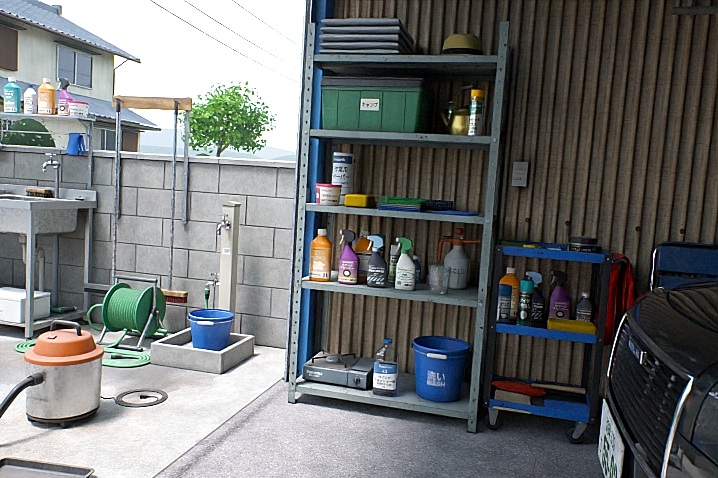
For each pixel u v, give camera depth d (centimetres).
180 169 390.2
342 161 303.0
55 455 223.2
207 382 310.6
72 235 415.2
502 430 272.4
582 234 291.9
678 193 281.1
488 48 296.9
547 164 293.5
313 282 282.8
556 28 288.5
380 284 278.2
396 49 268.9
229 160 379.2
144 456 226.3
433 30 304.9
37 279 425.4
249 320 384.9
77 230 413.9
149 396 284.2
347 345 326.7
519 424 280.9
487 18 297.7
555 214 294.1
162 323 376.6
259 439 246.8
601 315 253.1
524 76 294.0
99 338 362.8
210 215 386.9
